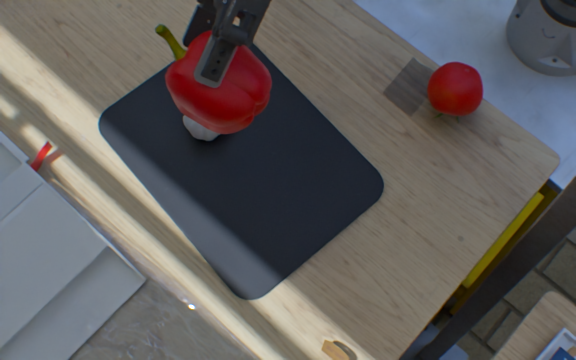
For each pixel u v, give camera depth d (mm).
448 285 803
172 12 933
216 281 802
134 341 776
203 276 804
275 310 791
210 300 794
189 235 816
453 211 835
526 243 829
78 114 877
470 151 864
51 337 770
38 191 809
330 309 792
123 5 936
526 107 962
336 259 813
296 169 848
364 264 811
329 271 807
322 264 810
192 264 809
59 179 845
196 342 777
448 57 989
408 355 1513
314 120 872
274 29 925
